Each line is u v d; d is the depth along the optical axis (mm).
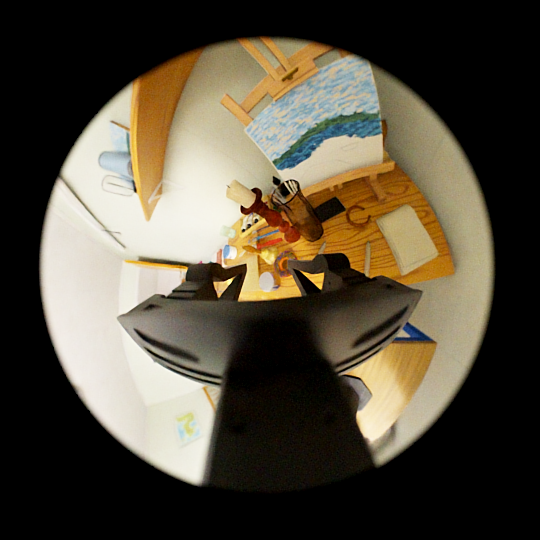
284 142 138
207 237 919
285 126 102
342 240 242
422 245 80
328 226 273
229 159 282
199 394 1122
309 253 313
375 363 111
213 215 627
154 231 593
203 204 506
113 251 556
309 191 237
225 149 235
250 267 491
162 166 190
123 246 574
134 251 784
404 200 104
